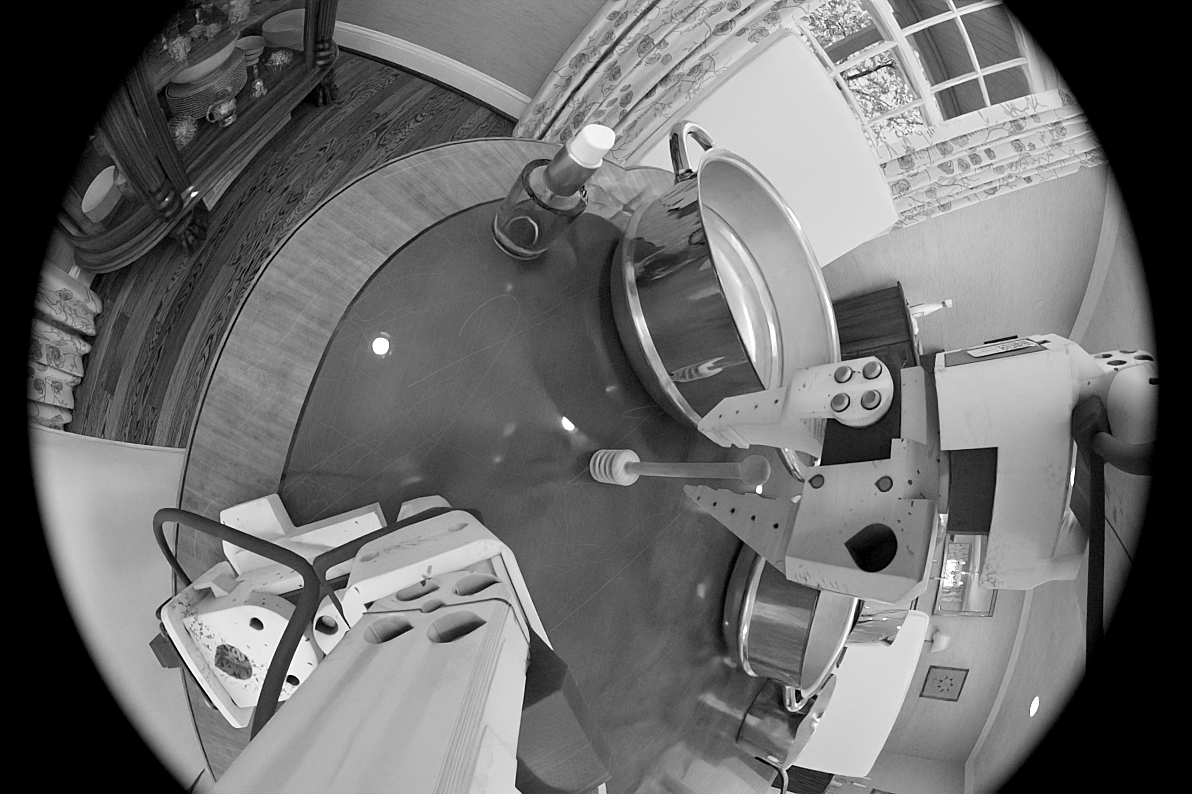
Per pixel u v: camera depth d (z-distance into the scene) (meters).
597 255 0.224
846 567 0.057
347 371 0.129
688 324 0.162
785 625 0.190
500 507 0.164
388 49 0.692
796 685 0.176
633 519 0.211
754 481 0.112
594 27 0.588
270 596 0.053
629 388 0.223
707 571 0.248
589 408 0.203
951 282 1.040
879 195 0.420
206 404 0.084
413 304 0.151
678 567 0.229
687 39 0.586
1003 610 1.060
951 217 0.757
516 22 0.656
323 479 0.116
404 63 0.774
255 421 0.100
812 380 0.092
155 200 0.198
